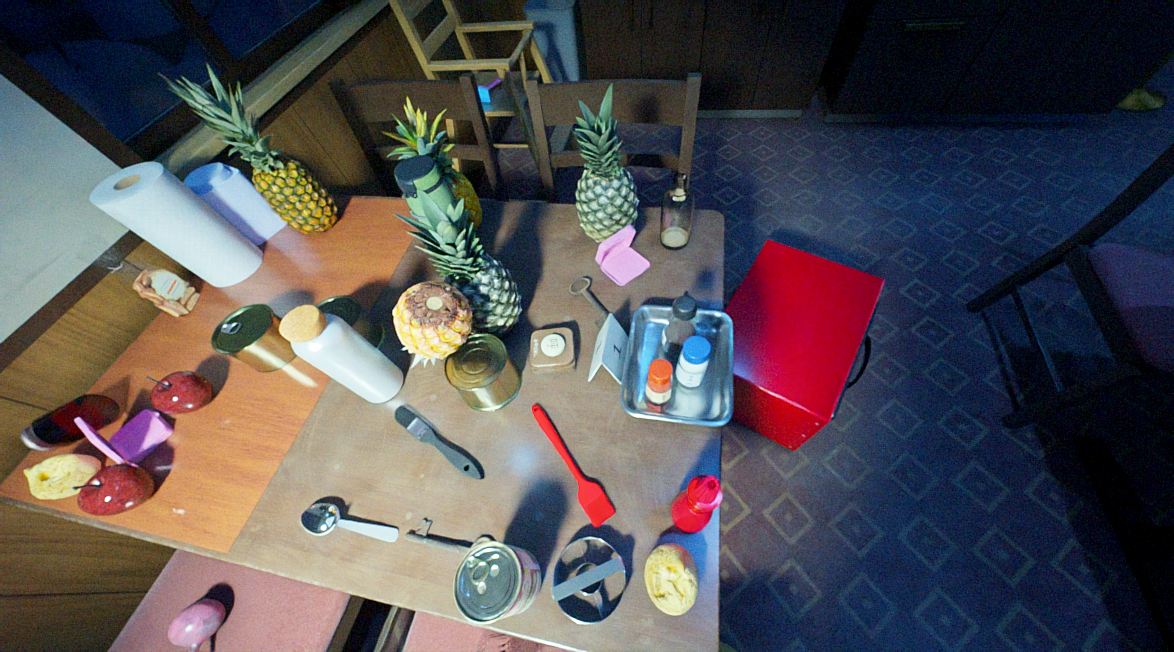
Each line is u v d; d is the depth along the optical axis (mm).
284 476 621
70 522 769
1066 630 951
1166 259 968
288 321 520
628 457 580
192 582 802
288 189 823
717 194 1926
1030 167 1801
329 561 546
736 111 2233
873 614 1005
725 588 1068
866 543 1089
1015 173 1791
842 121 2129
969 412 1248
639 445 588
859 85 1900
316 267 878
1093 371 1277
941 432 1225
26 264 686
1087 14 1553
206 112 707
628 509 542
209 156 923
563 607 479
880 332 1432
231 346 677
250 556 561
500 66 1398
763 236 1745
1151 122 1878
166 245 767
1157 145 1792
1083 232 1057
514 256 832
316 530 552
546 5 2244
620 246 799
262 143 771
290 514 587
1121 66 1665
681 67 2020
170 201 731
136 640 756
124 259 807
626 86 976
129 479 586
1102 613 961
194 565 820
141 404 724
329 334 534
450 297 543
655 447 584
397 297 803
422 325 520
